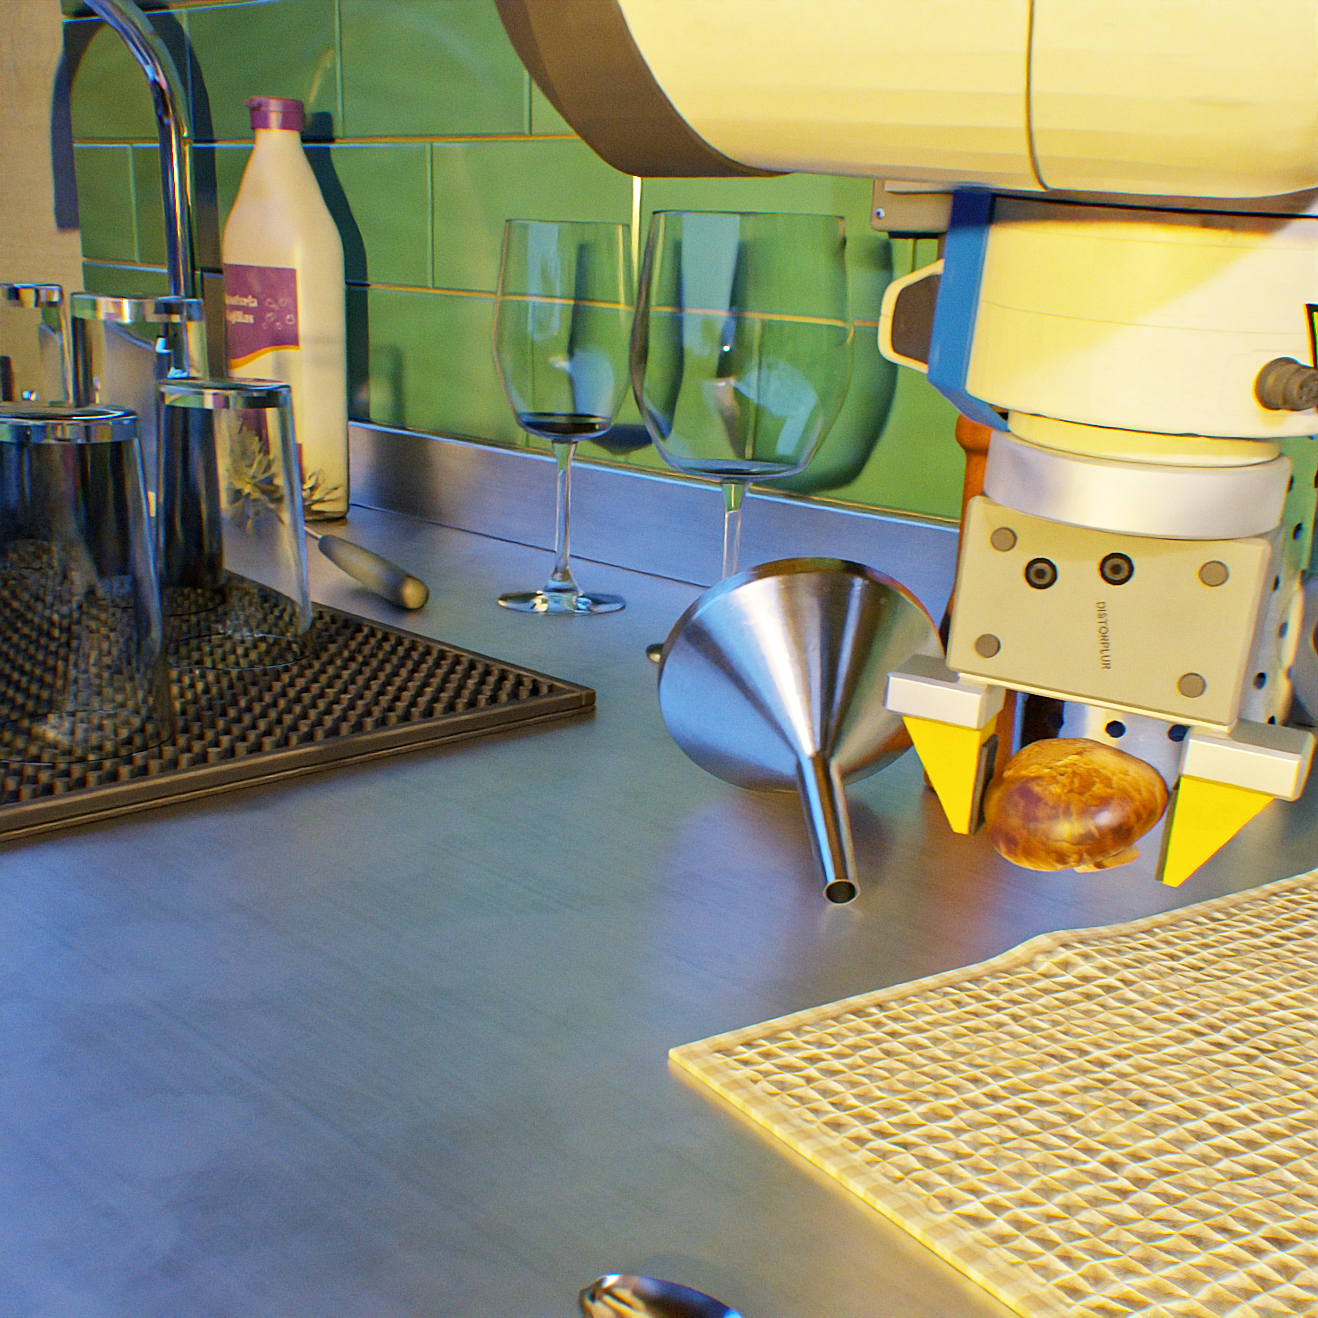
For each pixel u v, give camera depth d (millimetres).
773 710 544
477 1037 412
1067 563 411
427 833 551
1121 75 278
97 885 501
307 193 1096
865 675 547
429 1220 337
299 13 1181
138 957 453
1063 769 426
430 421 1146
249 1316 308
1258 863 552
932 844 557
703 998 437
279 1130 369
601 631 846
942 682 440
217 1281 318
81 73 1414
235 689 691
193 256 1244
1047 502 393
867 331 862
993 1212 343
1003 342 387
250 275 1108
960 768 446
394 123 1123
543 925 480
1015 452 401
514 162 1041
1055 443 393
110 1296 314
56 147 1493
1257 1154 370
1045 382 378
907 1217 340
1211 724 417
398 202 1134
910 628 557
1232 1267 330
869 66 293
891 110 299
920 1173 356
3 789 573
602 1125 374
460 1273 321
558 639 826
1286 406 362
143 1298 313
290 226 1086
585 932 476
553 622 862
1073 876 533
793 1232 337
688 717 571
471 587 942
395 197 1135
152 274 1387
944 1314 315
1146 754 610
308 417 1114
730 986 445
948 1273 327
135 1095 383
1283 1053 417
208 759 601
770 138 317
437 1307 311
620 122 323
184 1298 313
